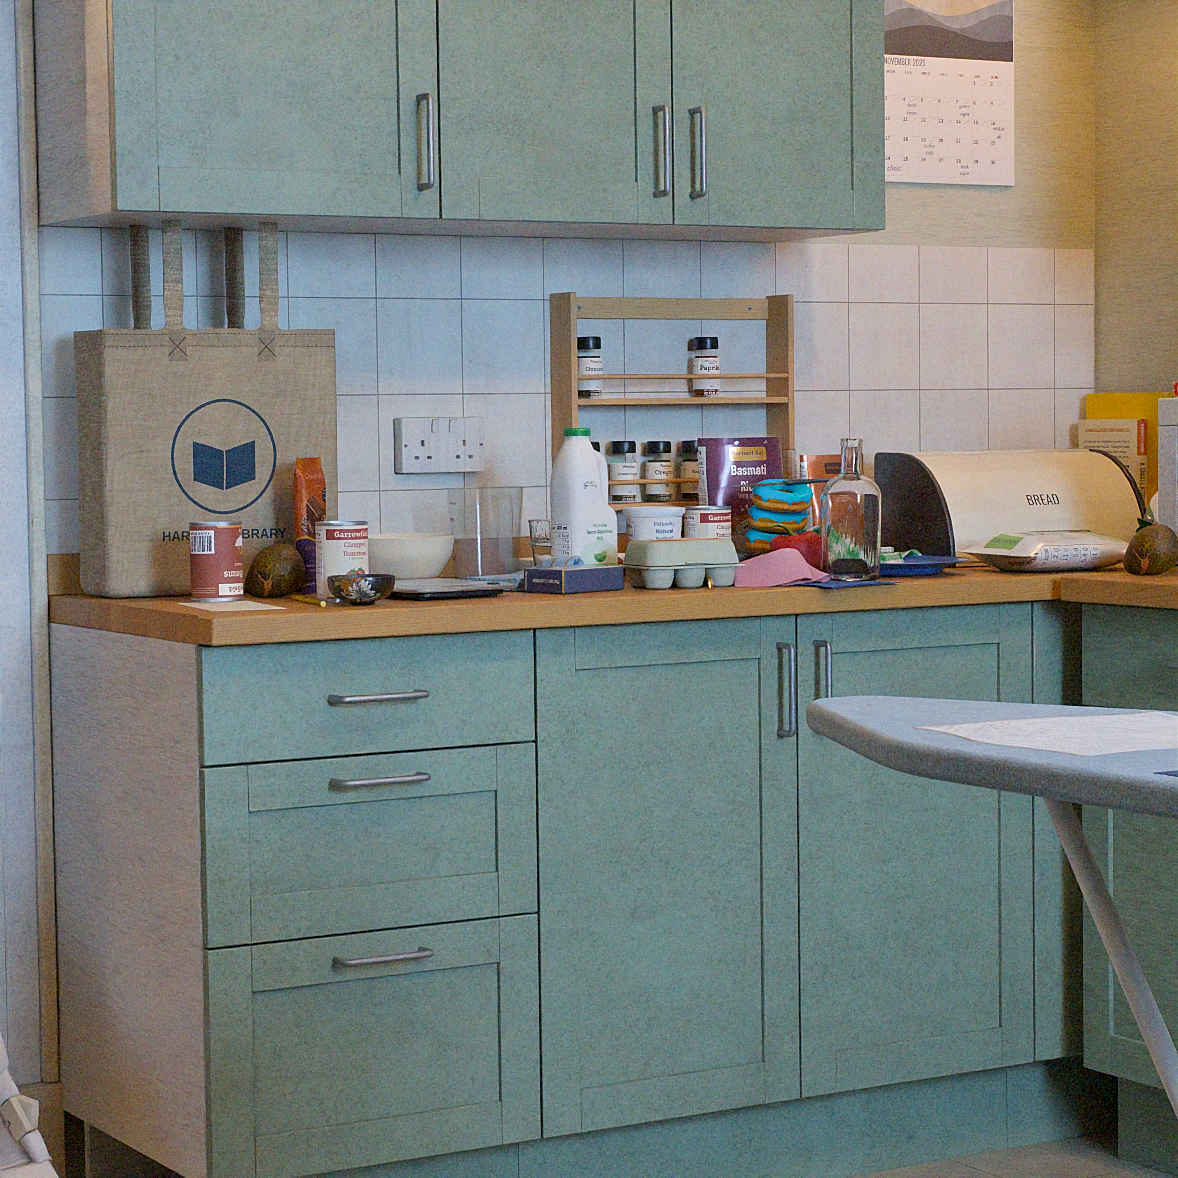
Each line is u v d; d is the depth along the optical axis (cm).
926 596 437.0
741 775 427.2
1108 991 446.4
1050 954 456.9
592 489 436.7
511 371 469.7
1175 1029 434.9
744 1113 437.6
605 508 438.5
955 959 448.5
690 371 486.9
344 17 418.4
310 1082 394.2
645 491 483.5
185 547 423.3
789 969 432.0
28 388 427.3
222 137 409.7
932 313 511.5
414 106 423.7
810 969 433.9
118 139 401.2
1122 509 486.0
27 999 432.3
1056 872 456.8
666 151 441.2
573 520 435.5
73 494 433.4
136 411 418.8
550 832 410.4
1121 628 440.3
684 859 422.8
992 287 517.9
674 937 422.5
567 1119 413.9
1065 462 490.6
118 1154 433.4
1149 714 272.4
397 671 397.1
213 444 424.0
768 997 430.3
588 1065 416.2
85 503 425.3
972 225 516.0
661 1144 430.4
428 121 420.9
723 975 427.1
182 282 420.8
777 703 428.8
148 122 403.3
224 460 425.5
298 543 423.8
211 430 423.6
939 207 512.1
